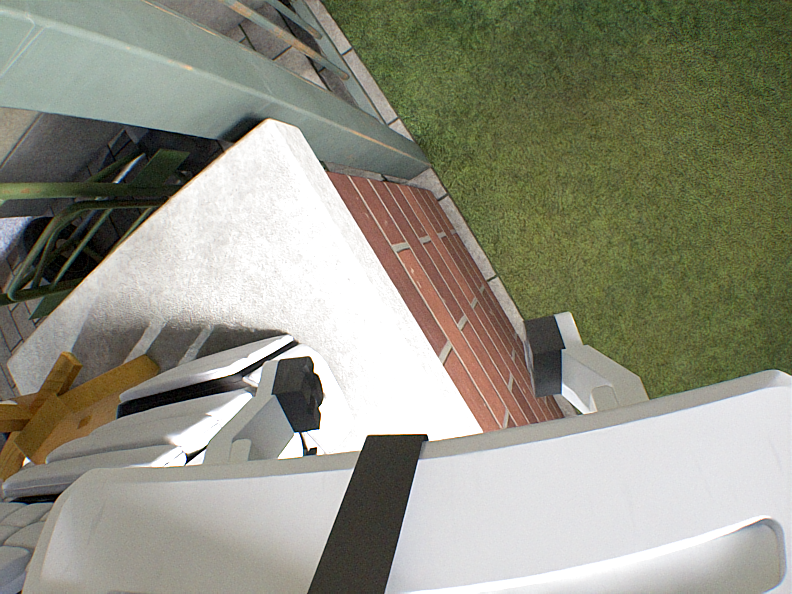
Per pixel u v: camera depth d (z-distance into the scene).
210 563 0.105
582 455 0.110
